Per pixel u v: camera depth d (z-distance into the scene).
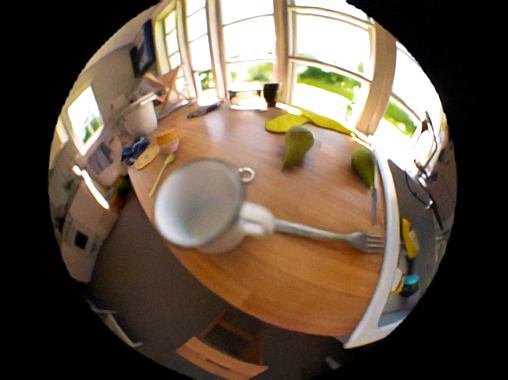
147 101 0.277
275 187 0.190
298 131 0.195
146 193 0.193
